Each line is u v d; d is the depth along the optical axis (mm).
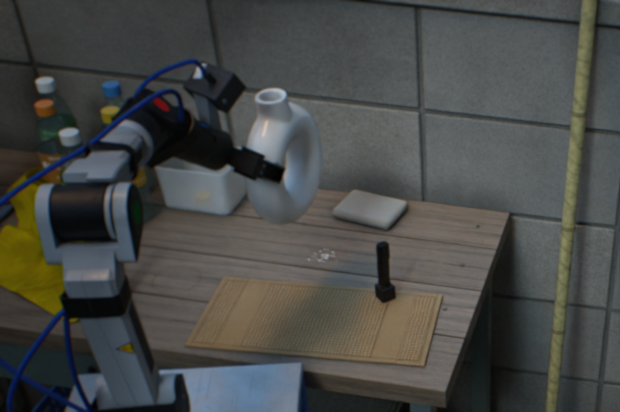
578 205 1881
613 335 2063
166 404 1156
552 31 1677
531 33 1685
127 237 1010
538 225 1924
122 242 1012
